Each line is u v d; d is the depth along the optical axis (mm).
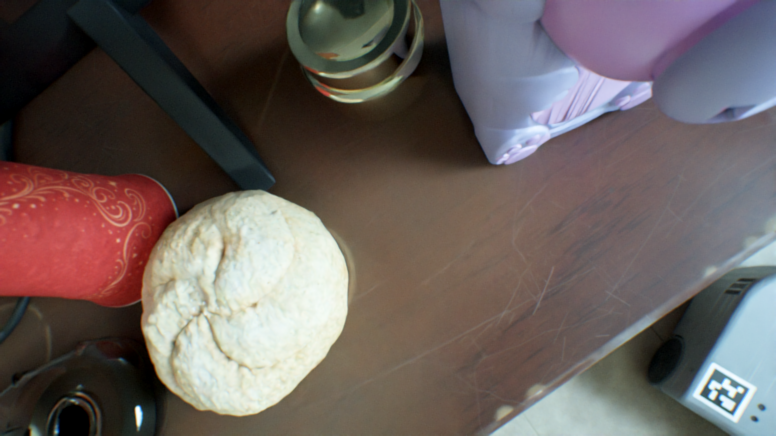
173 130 246
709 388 609
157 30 263
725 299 655
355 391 196
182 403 215
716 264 171
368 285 203
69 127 266
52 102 273
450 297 193
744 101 73
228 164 210
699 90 74
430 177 205
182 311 170
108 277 204
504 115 155
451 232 198
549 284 184
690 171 179
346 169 216
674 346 715
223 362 167
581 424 777
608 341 175
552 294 183
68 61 189
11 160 269
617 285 178
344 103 186
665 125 184
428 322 193
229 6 253
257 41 243
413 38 174
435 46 216
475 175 200
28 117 276
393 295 199
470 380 185
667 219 177
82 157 259
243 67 242
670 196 179
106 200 200
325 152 221
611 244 181
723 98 73
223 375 166
